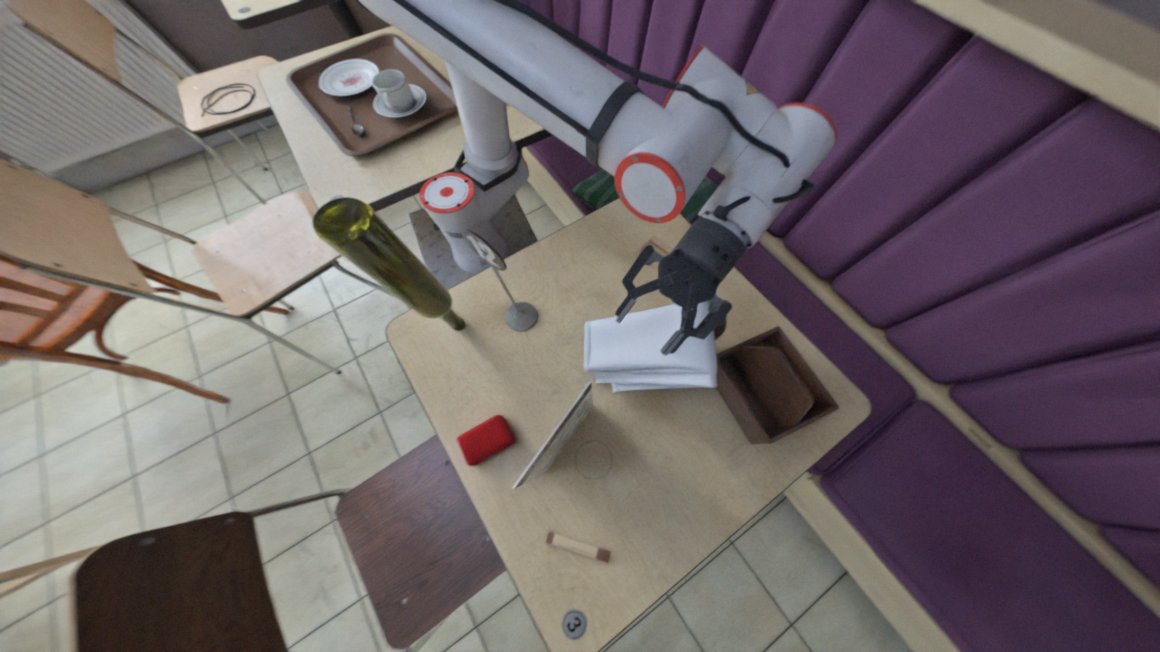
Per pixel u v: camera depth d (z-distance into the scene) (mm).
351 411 1297
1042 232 571
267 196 1702
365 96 866
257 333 1420
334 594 1079
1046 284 594
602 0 1092
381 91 777
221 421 1284
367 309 1462
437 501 778
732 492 521
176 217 1652
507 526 504
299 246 1047
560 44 285
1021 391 705
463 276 835
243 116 1274
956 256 683
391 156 791
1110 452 651
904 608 862
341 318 1446
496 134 607
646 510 512
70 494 1189
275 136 1863
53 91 1390
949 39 556
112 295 967
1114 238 522
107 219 848
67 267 658
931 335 784
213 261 1026
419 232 885
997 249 627
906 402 870
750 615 1057
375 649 1027
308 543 1132
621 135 292
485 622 1052
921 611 761
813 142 324
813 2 664
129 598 433
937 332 771
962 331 731
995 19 479
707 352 421
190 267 1543
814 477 859
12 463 1228
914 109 628
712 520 507
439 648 1028
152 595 452
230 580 529
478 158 657
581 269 674
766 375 509
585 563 487
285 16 1048
